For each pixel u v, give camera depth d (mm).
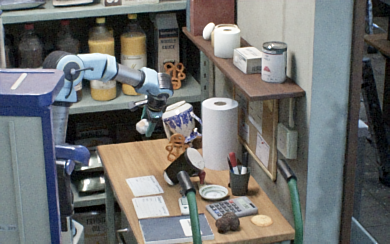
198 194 2912
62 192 2282
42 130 1914
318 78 2471
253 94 2494
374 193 4697
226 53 2807
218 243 2608
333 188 2619
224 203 2814
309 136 2532
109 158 3195
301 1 2481
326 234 2674
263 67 2584
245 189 2888
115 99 3403
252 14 2921
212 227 2696
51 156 1936
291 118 2633
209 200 2869
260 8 2834
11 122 1914
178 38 3491
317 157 2565
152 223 2695
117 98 3413
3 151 1945
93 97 3389
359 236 3268
